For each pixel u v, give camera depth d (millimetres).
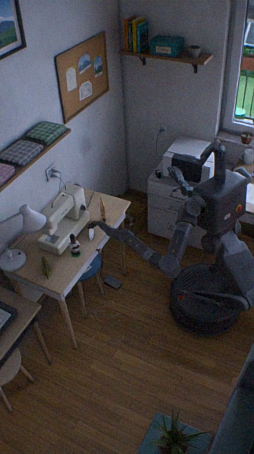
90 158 2944
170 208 2983
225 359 2491
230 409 1696
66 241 2252
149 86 2948
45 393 2373
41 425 2218
